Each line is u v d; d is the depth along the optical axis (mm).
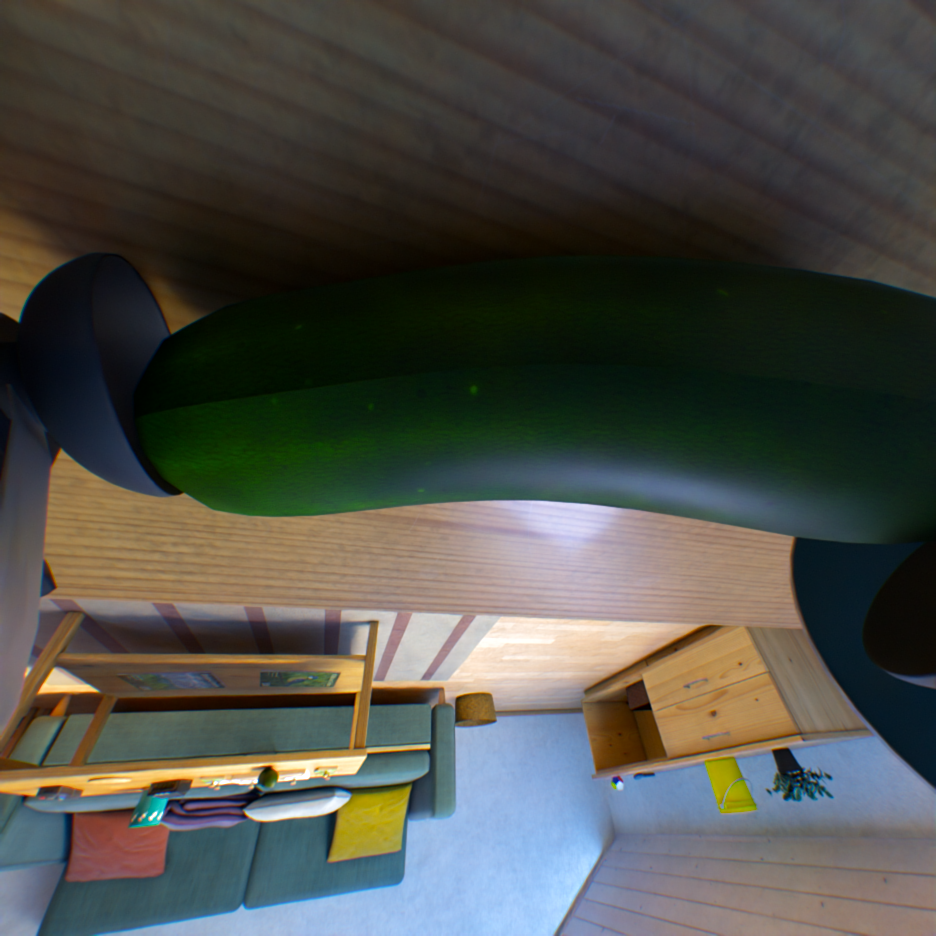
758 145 67
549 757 3097
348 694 2353
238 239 70
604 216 73
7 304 75
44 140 58
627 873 2468
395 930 2255
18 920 1890
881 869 1452
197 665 1313
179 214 67
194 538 138
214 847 2099
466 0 52
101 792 1313
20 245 68
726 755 1694
